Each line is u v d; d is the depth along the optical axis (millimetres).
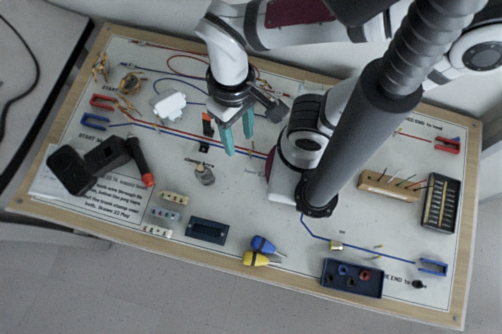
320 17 301
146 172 771
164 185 792
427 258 789
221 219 779
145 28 939
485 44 261
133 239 753
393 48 205
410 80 213
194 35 921
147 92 855
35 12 924
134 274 1513
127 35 900
